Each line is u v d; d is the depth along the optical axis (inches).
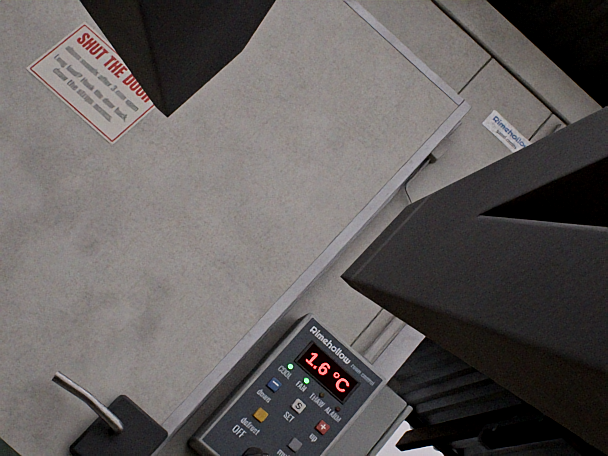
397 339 79.91
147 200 72.94
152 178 73.51
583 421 2.47
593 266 2.33
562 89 91.19
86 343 68.84
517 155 3.41
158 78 3.09
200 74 3.54
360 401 74.47
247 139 76.69
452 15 89.78
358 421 85.42
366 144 79.73
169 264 72.14
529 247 2.69
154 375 69.66
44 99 72.64
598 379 2.02
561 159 3.06
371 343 79.20
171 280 71.87
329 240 76.49
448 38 89.33
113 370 68.90
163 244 72.41
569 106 90.91
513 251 2.75
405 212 3.83
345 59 81.26
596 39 96.58
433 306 2.85
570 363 2.09
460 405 173.04
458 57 89.11
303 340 74.39
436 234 3.35
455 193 3.57
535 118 89.89
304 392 73.33
